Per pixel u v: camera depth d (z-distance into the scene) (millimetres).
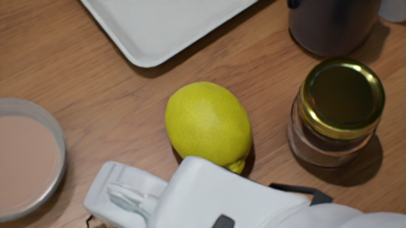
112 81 684
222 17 695
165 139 657
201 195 334
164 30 706
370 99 571
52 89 680
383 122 666
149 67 691
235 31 710
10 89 680
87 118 666
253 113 669
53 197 631
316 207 326
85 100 675
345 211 323
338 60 585
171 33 704
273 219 333
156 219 333
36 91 679
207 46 702
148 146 654
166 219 330
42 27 711
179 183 335
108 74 688
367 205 629
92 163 646
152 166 645
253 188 338
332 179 640
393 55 698
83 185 636
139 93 678
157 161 647
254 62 694
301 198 342
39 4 724
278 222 326
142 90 680
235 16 718
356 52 700
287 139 658
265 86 682
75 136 658
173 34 704
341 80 578
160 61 669
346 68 583
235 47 702
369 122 560
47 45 702
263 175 641
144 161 647
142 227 373
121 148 653
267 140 657
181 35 703
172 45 696
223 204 334
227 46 702
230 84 683
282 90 681
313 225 310
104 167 425
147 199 358
